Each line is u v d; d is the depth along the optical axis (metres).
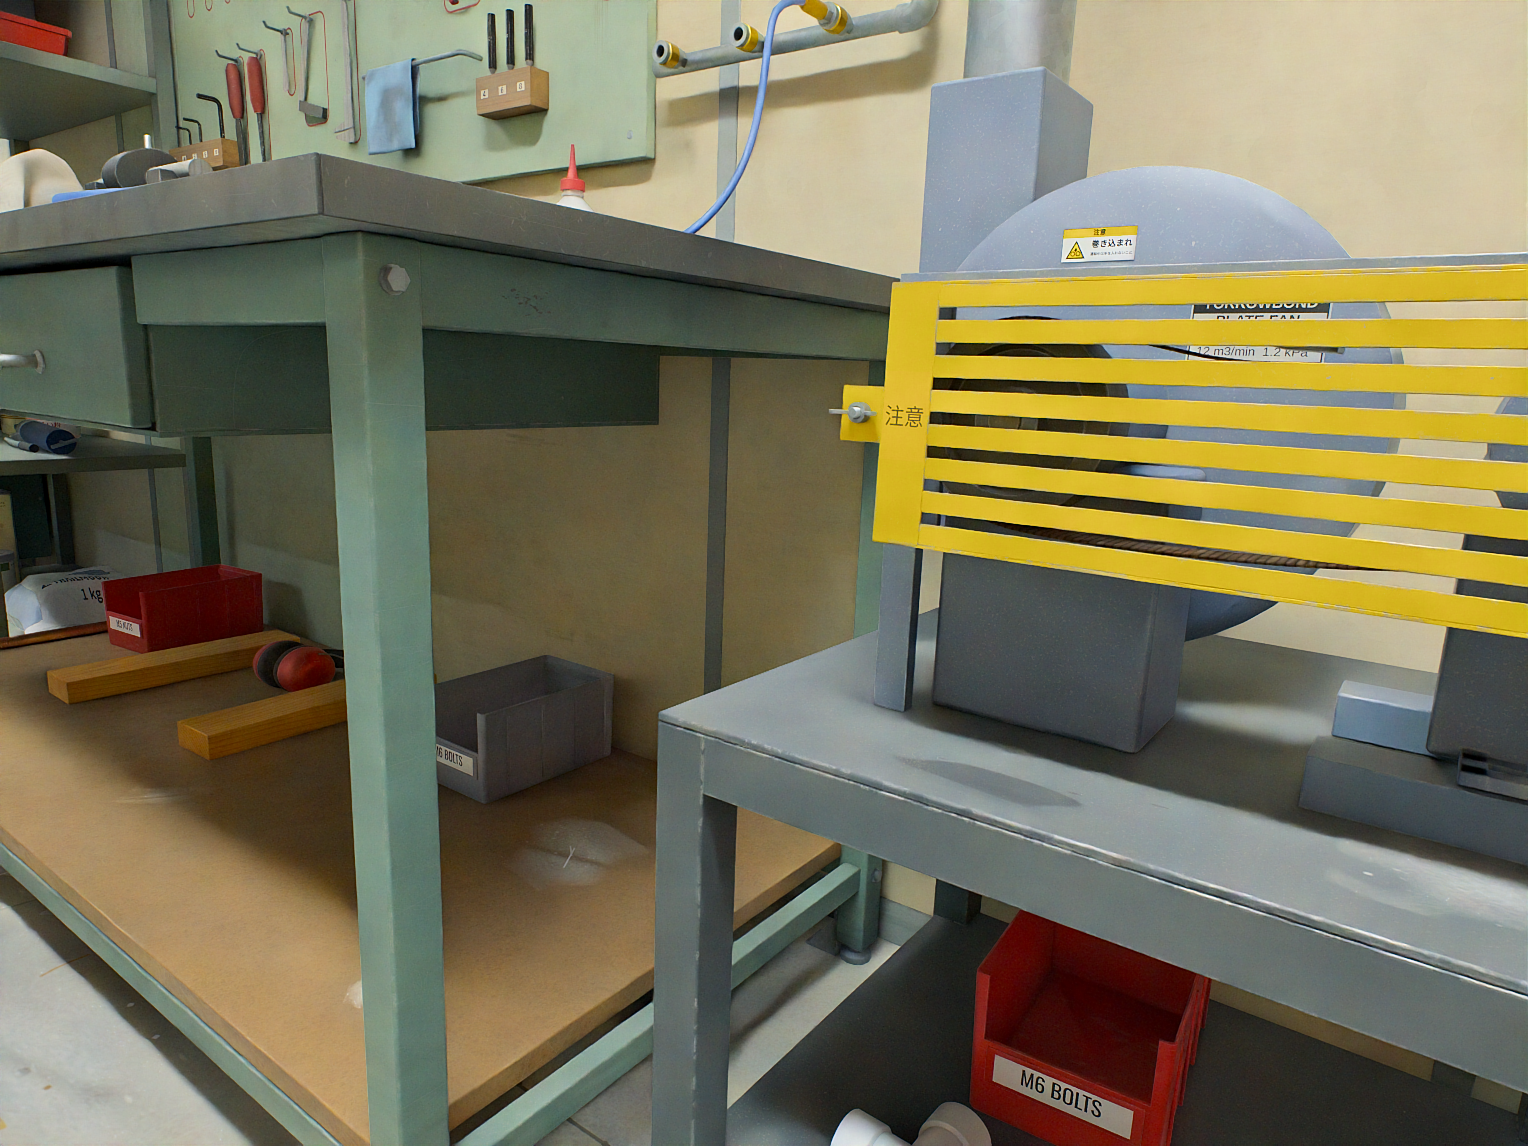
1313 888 0.437
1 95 2.071
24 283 0.832
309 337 0.843
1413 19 0.804
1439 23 0.795
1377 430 0.415
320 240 0.570
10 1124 0.908
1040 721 0.617
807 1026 1.088
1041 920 0.912
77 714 1.505
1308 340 0.426
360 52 1.612
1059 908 0.482
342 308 0.553
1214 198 0.609
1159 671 0.598
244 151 1.857
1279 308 0.597
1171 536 0.469
